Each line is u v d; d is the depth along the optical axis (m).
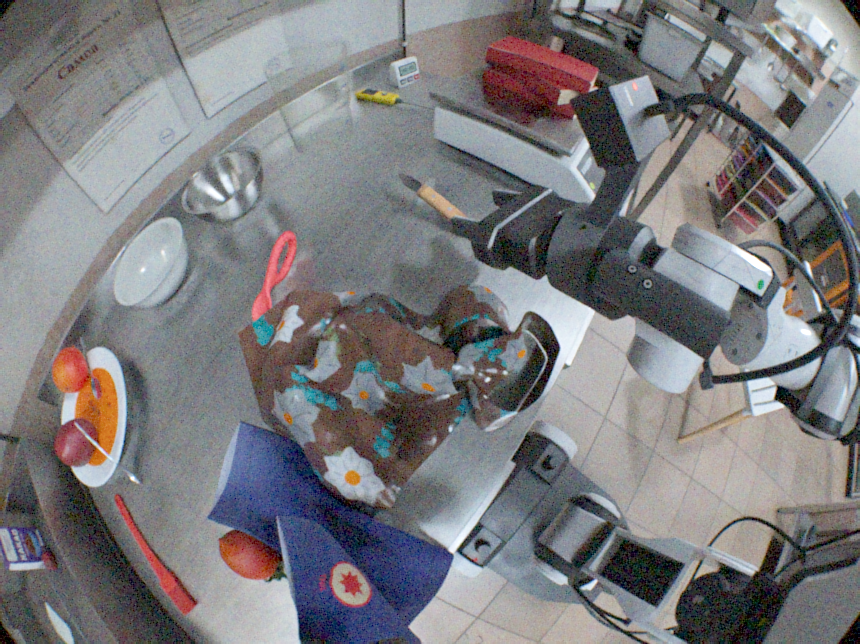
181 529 0.257
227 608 0.220
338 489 0.244
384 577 0.257
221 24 0.270
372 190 0.468
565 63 0.355
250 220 0.446
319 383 0.287
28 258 0.185
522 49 0.366
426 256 0.418
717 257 0.139
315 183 0.477
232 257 0.416
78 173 0.219
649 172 1.839
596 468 1.061
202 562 0.243
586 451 1.092
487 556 0.768
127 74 0.201
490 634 0.783
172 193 0.404
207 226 0.444
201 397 0.331
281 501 0.286
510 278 0.408
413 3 0.541
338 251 0.420
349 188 0.470
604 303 0.214
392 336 0.268
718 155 2.231
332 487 0.248
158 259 0.400
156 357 0.348
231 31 0.295
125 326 0.365
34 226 0.179
